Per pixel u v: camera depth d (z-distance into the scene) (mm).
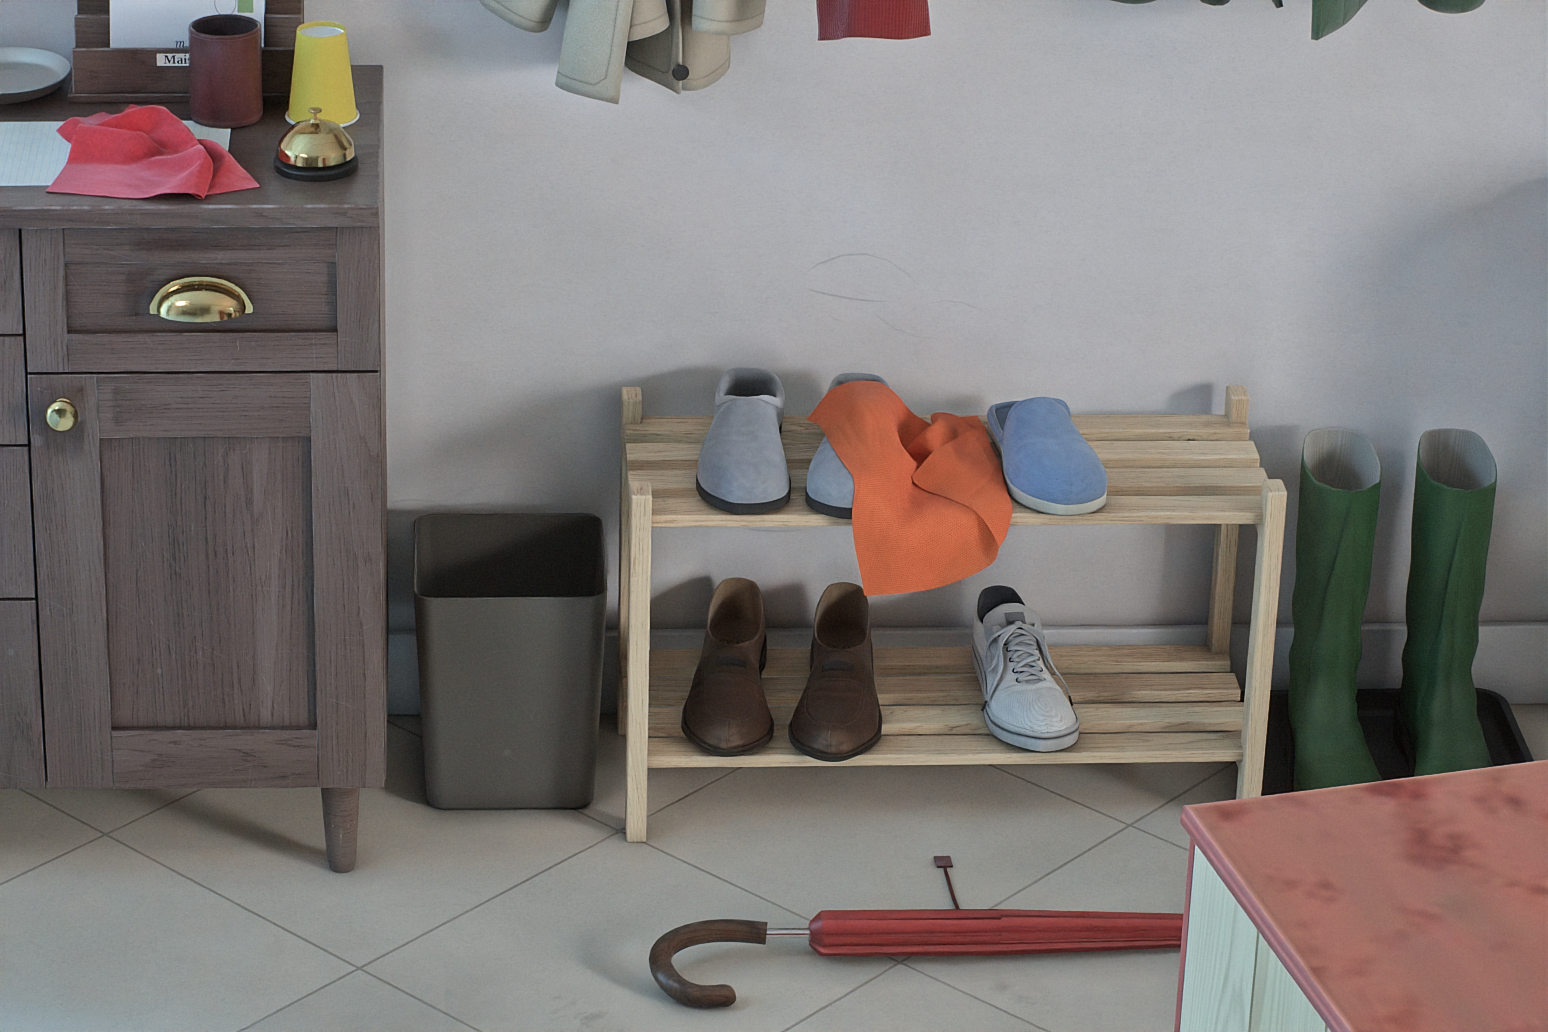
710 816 4994
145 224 4442
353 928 4754
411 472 5063
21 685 4677
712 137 4915
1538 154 4995
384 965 4689
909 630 5185
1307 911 2779
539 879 4859
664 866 4892
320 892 4818
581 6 4668
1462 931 2762
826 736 4888
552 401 5038
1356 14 4907
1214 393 5094
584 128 4899
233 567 4644
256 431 4571
